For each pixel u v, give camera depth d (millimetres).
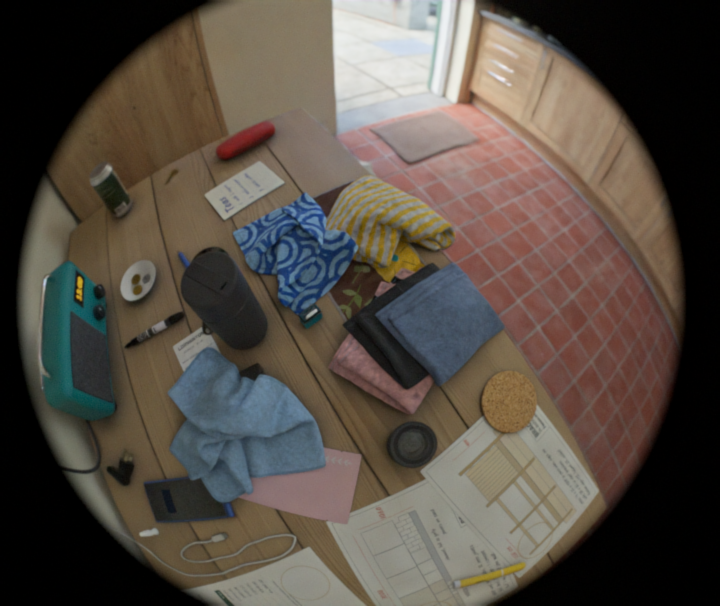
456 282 515
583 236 1544
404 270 545
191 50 554
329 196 630
